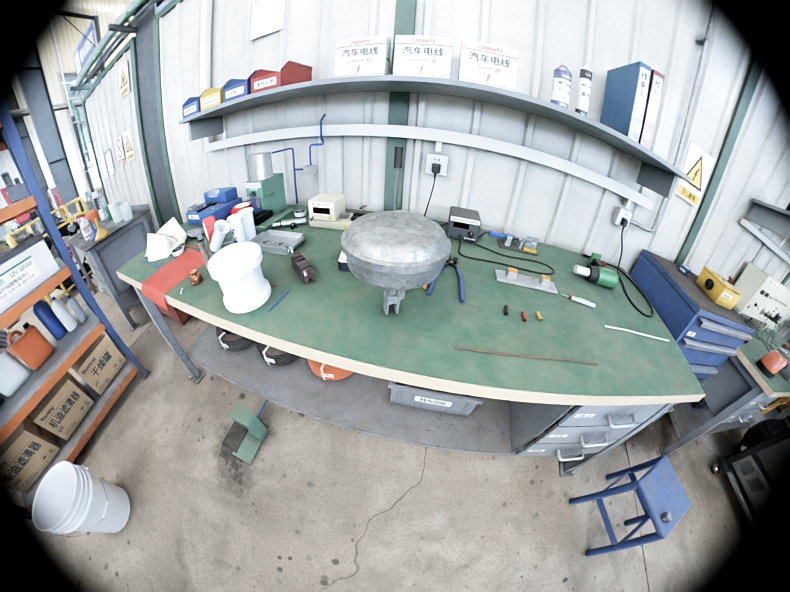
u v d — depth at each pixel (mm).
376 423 979
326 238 871
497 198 975
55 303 517
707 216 552
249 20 576
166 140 1052
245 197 1252
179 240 799
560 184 848
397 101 807
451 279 706
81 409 573
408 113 845
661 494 336
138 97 823
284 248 753
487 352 493
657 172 526
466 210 931
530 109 624
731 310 431
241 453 904
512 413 892
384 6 543
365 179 1052
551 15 402
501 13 468
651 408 439
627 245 874
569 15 372
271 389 1055
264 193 872
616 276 696
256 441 975
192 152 1110
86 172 1277
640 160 599
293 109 904
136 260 723
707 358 503
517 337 533
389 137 910
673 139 474
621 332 543
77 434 483
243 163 1118
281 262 732
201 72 724
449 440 920
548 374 445
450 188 1005
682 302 521
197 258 738
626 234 835
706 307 432
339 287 647
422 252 394
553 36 463
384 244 390
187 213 956
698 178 483
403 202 1095
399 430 957
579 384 417
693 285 571
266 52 713
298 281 658
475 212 925
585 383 417
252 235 815
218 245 747
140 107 887
